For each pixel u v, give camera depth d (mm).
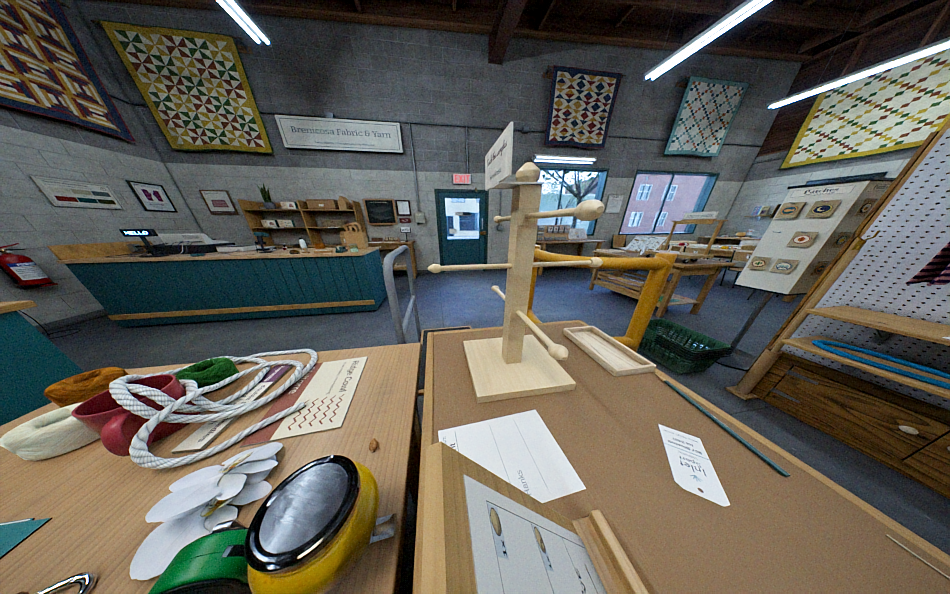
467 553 78
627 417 306
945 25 2846
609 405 327
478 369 388
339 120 3094
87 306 2274
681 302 2245
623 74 3387
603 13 3002
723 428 286
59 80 2160
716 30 2003
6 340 786
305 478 183
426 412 317
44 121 2113
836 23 3150
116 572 191
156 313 2051
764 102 4044
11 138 1937
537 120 3564
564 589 114
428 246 4173
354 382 416
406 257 990
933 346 762
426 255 4244
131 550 204
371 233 3899
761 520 199
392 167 3513
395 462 278
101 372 390
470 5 2815
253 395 382
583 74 3300
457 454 112
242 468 254
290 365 464
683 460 249
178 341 1837
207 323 2178
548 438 276
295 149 3213
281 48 2756
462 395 348
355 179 3501
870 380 881
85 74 2331
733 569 171
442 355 456
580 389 359
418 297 2926
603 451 261
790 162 4002
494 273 4359
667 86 3662
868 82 3243
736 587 162
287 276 2117
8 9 1916
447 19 2844
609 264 1026
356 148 3266
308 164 3316
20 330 813
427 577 68
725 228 5061
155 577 188
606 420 302
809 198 1115
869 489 784
